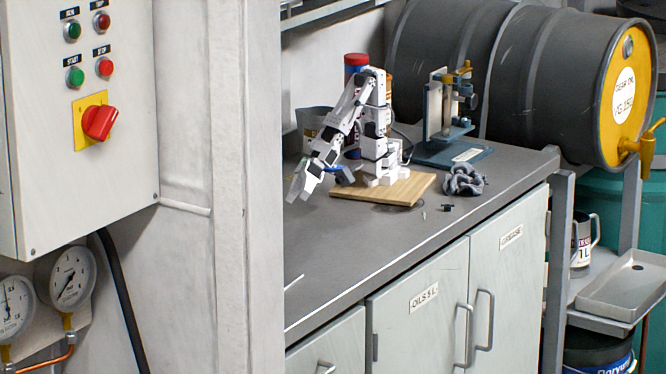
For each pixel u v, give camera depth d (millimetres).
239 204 1964
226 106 1925
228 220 1984
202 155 1986
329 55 3503
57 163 1845
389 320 2756
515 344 3298
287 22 2760
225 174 1962
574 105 3316
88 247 2174
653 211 3883
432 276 2872
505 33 3433
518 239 3193
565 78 3323
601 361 3551
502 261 3143
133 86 1942
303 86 3434
